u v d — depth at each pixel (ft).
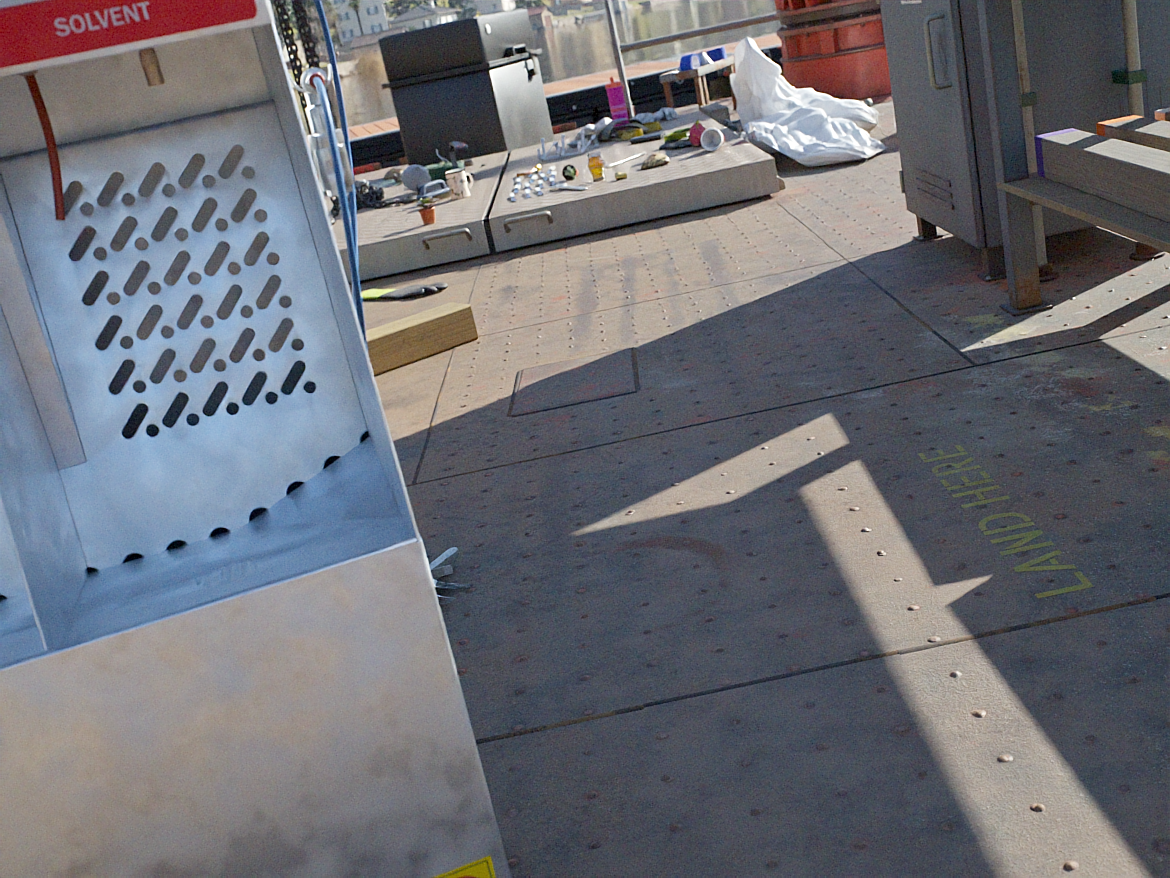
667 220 14.285
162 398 3.105
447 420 8.463
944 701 4.185
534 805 4.091
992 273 9.067
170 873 2.580
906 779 3.833
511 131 22.354
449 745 2.717
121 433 3.080
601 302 10.955
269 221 3.173
